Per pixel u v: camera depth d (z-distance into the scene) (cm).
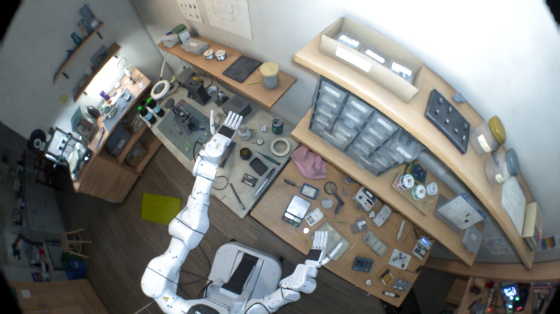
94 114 114.1
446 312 109.4
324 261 71.1
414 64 31.0
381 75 29.2
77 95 85.6
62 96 78.5
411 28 30.0
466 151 25.5
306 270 68.1
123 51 119.6
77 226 154.1
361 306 135.9
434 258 132.1
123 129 153.9
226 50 84.1
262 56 77.1
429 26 26.1
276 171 106.7
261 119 117.7
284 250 158.6
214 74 78.5
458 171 26.3
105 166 124.6
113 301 123.9
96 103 121.3
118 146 141.9
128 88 129.6
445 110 28.7
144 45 137.5
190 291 142.2
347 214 96.2
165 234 161.4
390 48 32.2
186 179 181.0
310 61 33.2
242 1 52.8
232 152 110.8
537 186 18.3
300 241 92.2
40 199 114.1
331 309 137.0
